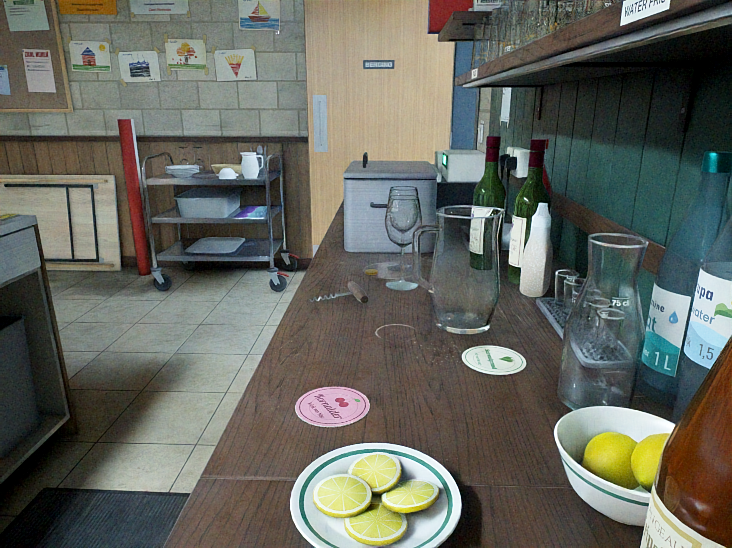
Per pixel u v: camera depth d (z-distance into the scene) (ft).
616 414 1.821
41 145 13.524
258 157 12.600
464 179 6.383
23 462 6.309
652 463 1.475
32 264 6.082
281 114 13.090
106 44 12.733
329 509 1.558
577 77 3.676
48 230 13.913
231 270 14.120
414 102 12.314
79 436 6.991
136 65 12.855
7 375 6.035
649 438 1.546
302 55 12.653
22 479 6.182
